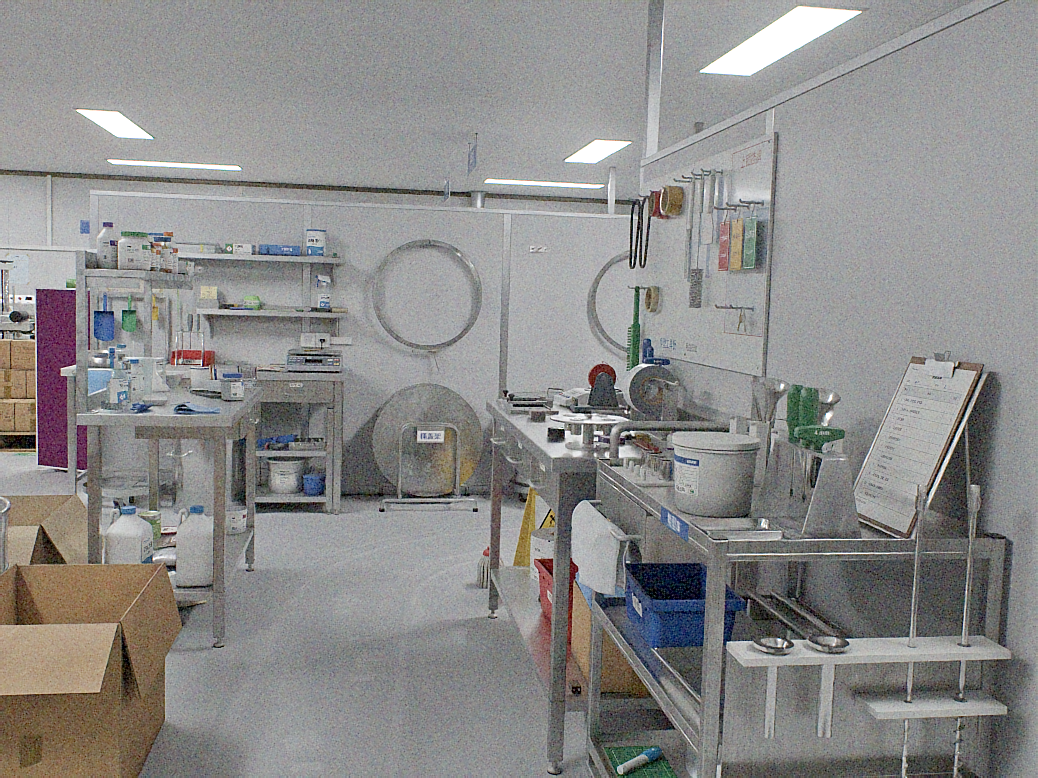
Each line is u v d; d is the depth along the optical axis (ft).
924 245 6.376
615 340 21.308
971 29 5.919
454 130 23.210
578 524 7.280
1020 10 5.477
